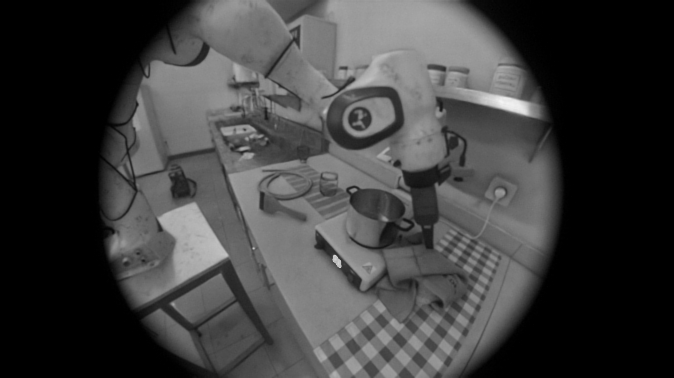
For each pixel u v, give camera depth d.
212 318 1.024
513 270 0.482
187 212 0.629
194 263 0.446
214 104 3.347
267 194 0.645
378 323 0.369
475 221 0.624
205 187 2.455
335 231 0.530
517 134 0.456
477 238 0.622
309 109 1.423
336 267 0.504
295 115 1.649
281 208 0.665
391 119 0.224
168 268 0.416
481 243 0.597
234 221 1.895
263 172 1.004
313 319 0.374
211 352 0.843
